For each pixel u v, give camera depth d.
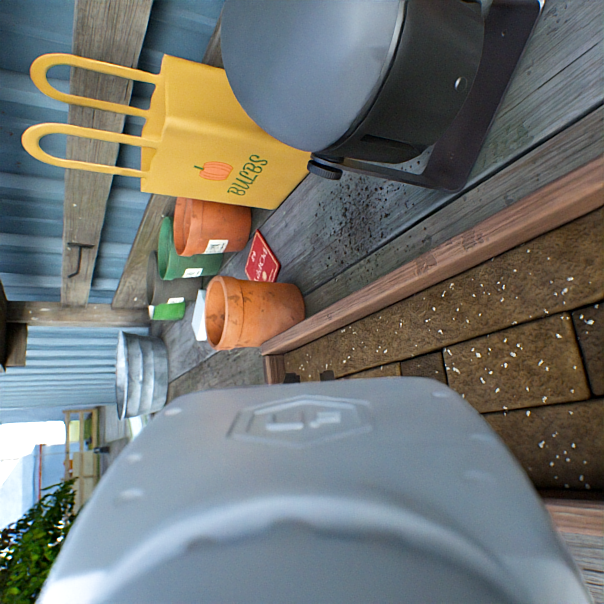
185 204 0.821
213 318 0.625
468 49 0.256
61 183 0.952
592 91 0.273
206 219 0.730
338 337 0.378
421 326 0.291
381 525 0.058
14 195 0.986
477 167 0.355
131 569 0.060
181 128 0.488
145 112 0.592
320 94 0.246
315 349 0.411
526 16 0.313
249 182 0.612
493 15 0.339
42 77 0.512
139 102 0.749
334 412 0.122
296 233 0.630
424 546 0.058
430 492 0.078
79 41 0.516
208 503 0.062
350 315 0.341
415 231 0.417
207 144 0.523
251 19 0.250
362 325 0.349
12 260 1.309
